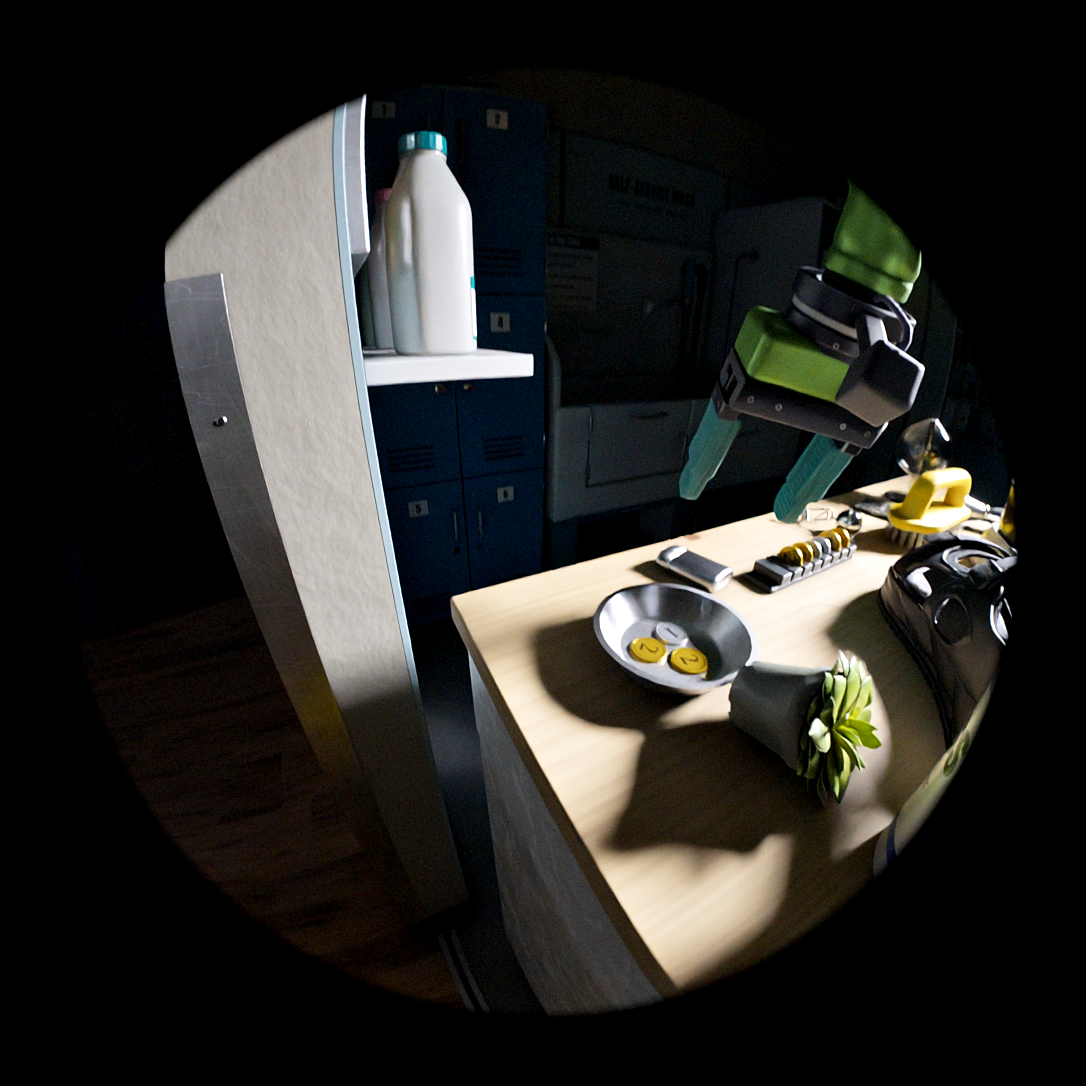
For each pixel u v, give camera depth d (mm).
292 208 242
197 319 243
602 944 209
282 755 1141
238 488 301
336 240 263
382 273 470
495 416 1316
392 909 807
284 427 300
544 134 1012
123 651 1466
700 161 1968
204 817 937
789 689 191
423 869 636
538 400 1358
